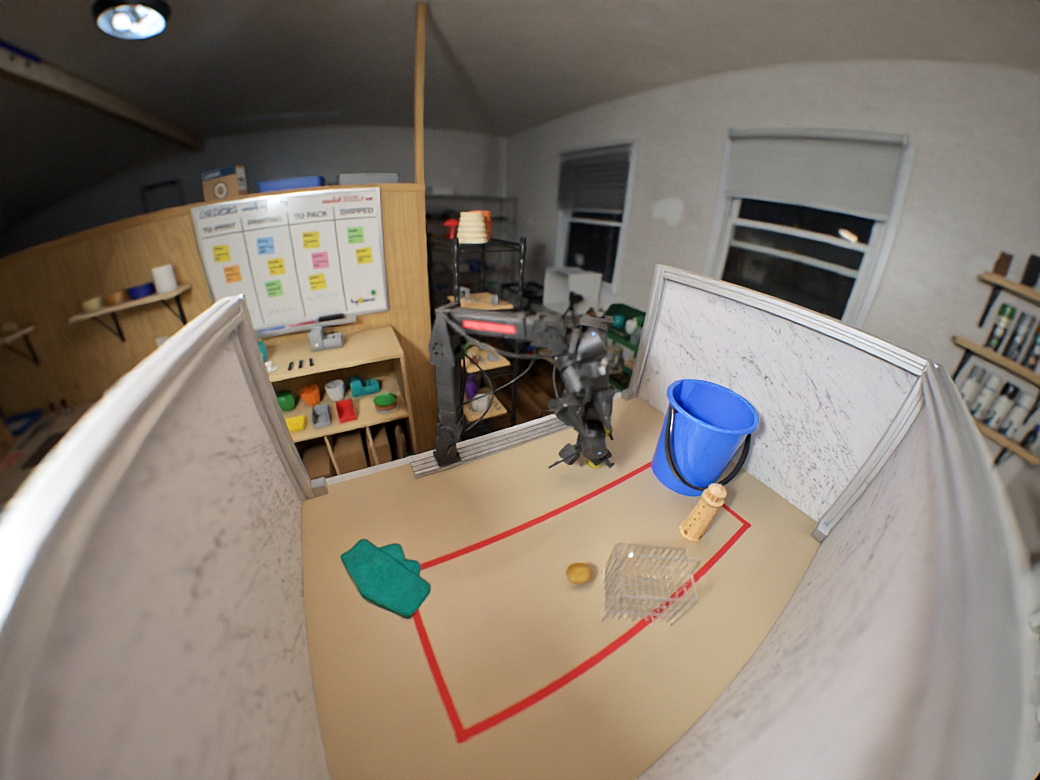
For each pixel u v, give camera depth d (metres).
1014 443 0.407
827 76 0.789
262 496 0.494
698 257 1.786
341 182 1.240
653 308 1.084
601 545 0.681
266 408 0.600
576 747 0.326
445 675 0.428
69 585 0.075
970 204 0.486
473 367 1.595
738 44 0.920
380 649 0.454
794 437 0.730
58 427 0.724
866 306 0.983
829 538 0.562
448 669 0.438
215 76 1.105
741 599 0.525
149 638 0.137
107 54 0.515
